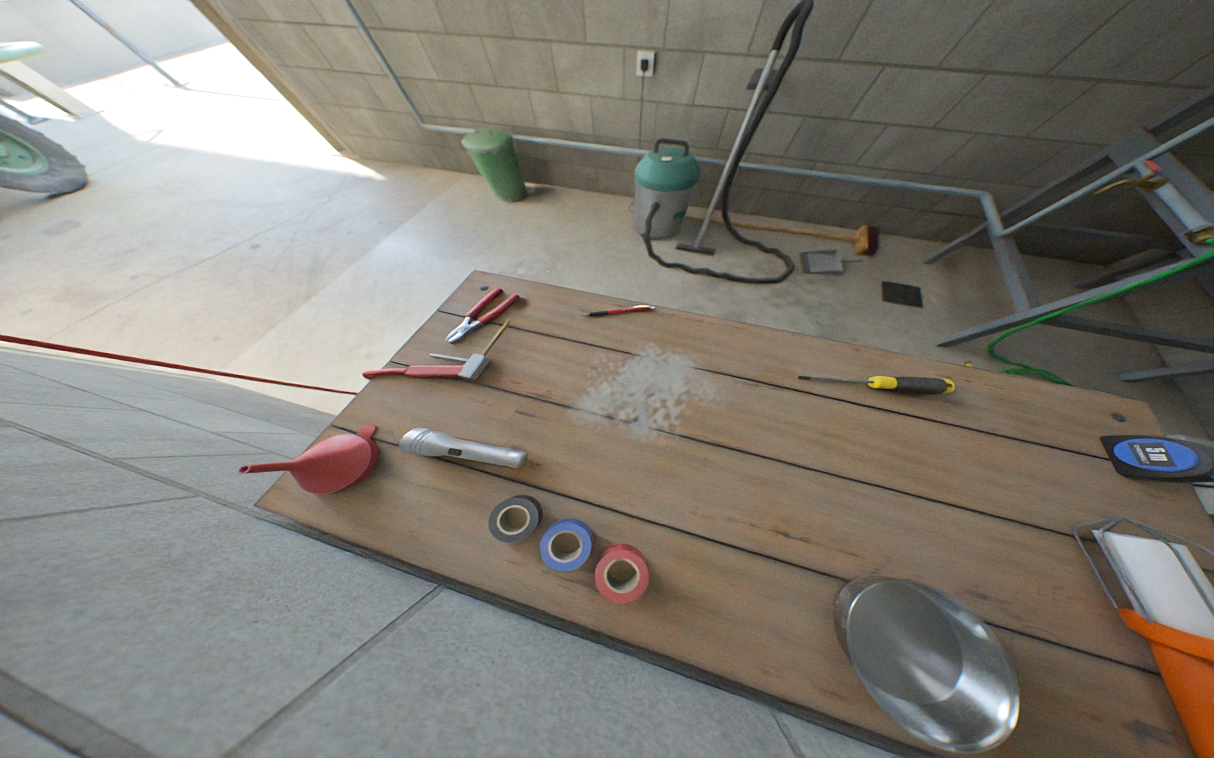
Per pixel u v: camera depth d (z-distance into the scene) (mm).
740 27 1094
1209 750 227
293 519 330
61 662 160
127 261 1696
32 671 153
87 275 1640
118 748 134
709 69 1233
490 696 205
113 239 1799
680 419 385
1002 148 1236
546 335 460
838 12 1002
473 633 257
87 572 217
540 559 309
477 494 341
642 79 1326
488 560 309
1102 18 885
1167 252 1264
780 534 318
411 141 1995
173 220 1892
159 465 405
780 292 1526
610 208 1913
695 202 1882
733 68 1210
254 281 1604
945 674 254
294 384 664
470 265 1652
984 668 247
